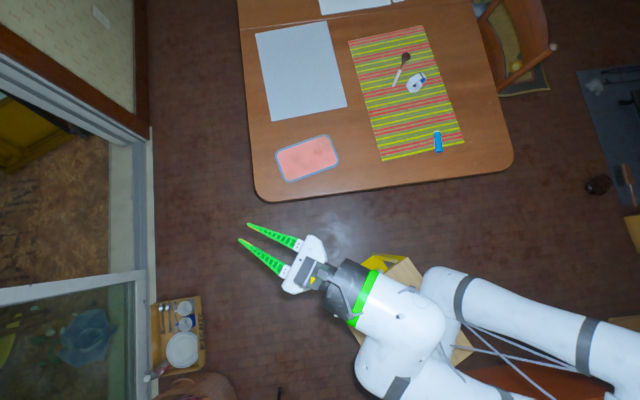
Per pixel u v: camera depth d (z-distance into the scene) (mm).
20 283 1653
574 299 1616
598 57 1910
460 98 1033
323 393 1533
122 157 1785
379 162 989
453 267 1654
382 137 1002
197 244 1690
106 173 1778
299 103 1030
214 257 1674
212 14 1995
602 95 1850
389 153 990
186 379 1342
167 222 1716
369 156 993
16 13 1063
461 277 717
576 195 1731
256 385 1542
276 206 1730
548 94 1861
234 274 1655
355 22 1097
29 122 1722
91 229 1711
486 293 648
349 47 1077
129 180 1756
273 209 1727
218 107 1859
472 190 1741
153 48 1946
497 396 448
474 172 980
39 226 1717
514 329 588
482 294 651
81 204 1741
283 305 1620
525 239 1682
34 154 1759
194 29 1973
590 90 1858
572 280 1636
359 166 986
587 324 504
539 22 916
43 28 1169
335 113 1025
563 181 1748
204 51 1939
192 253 1680
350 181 976
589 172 1758
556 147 1790
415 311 402
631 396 431
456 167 983
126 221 1707
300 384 1542
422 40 1075
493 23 1957
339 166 987
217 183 1760
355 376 1548
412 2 1113
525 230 1692
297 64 1064
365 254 1672
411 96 1031
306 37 1082
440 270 772
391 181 975
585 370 492
